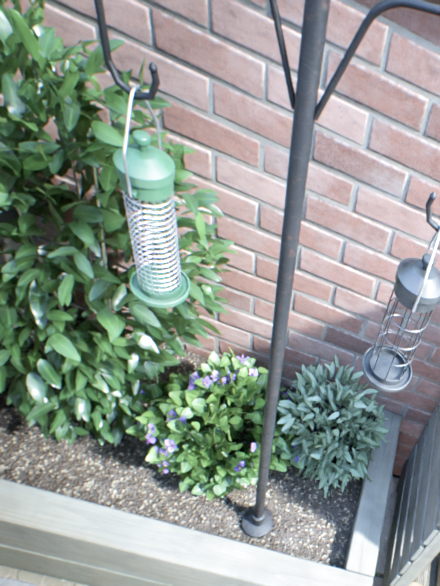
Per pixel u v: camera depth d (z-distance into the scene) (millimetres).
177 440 1152
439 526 1185
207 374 1244
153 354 1036
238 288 1357
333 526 1439
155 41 922
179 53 932
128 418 1224
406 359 849
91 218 779
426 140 1004
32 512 1131
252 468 1290
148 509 1276
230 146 1058
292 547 1363
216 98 988
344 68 493
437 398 1617
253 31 892
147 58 945
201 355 1589
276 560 1278
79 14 905
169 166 603
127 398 1176
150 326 930
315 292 1338
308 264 1268
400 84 932
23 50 759
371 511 1455
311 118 529
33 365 915
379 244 1199
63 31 927
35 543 1197
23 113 708
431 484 1360
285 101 976
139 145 573
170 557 1189
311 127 537
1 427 1249
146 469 1328
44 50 687
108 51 507
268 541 1346
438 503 1251
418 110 960
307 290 1336
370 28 868
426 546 1284
